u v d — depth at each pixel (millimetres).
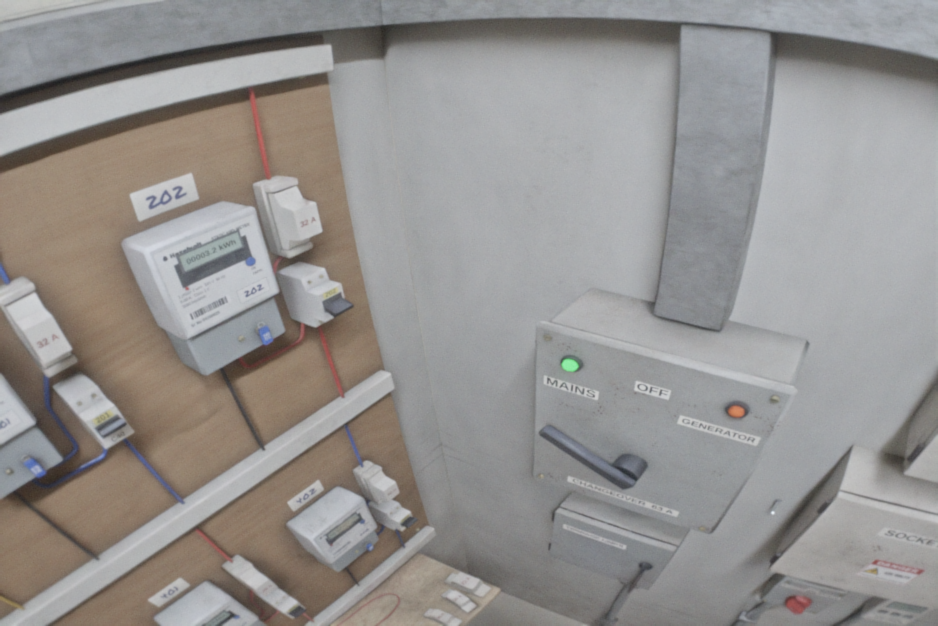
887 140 437
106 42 353
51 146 381
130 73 411
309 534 795
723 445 609
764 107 448
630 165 611
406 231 865
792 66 446
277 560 826
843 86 430
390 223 836
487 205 753
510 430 1036
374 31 655
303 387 762
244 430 694
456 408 1085
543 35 561
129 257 479
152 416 567
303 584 908
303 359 745
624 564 937
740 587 978
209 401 632
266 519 777
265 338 599
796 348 592
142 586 593
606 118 590
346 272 755
